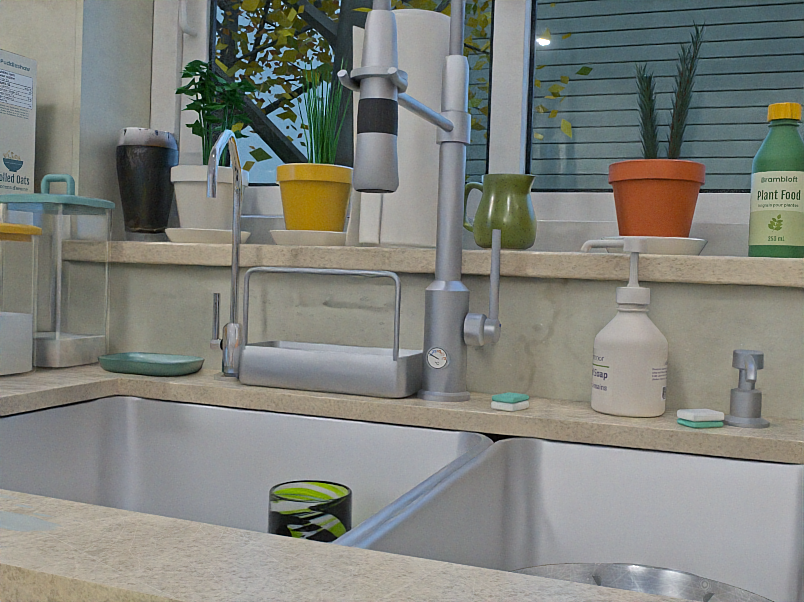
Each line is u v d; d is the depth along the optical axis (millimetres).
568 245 1058
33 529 407
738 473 732
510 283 932
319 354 900
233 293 977
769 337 841
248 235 1131
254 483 900
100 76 1167
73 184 1036
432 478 626
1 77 1049
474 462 685
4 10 1176
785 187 869
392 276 868
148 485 948
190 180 1084
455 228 876
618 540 768
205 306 1070
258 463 898
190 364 1000
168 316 1090
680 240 880
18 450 826
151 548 388
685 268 849
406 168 981
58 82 1145
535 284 922
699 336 864
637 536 762
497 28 1094
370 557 388
